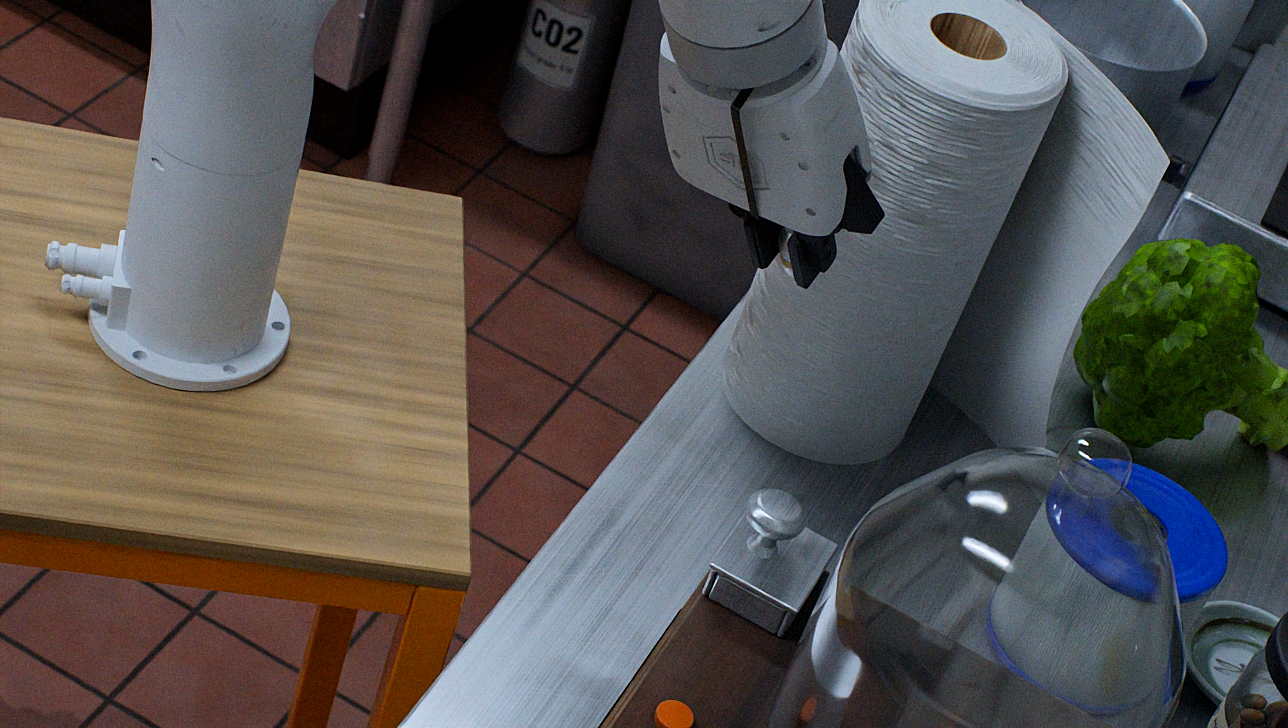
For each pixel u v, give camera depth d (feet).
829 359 4.425
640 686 3.792
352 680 7.733
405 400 4.679
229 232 4.338
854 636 4.020
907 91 4.057
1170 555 4.126
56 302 4.615
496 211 9.949
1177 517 4.215
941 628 4.316
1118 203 4.204
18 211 4.794
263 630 7.793
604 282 9.777
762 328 4.511
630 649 4.056
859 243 4.258
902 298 4.316
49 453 4.296
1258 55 6.015
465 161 10.165
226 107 4.141
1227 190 5.429
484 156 10.234
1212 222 5.375
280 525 4.319
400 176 9.950
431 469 4.546
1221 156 5.544
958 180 4.141
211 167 4.231
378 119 9.572
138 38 10.094
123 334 4.549
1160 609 4.069
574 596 4.117
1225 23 6.064
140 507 4.256
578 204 10.153
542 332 9.409
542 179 10.222
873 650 4.006
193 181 4.257
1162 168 4.097
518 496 8.634
